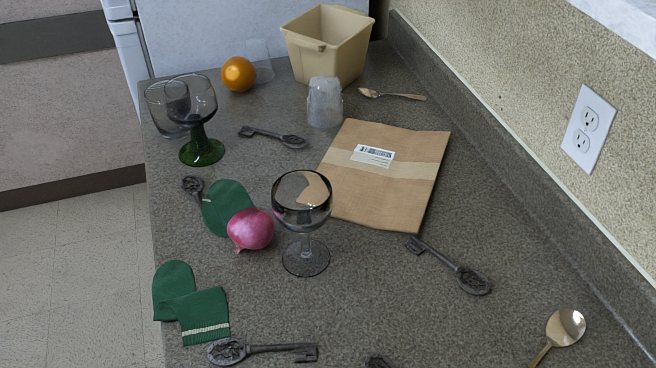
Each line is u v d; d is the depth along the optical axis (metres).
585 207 0.819
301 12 1.292
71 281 1.992
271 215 0.930
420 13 1.217
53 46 1.889
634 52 0.668
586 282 0.814
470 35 1.031
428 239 0.883
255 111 1.159
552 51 0.815
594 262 0.794
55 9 1.827
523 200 0.939
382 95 1.195
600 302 0.788
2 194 2.216
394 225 0.892
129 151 2.269
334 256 0.861
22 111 2.021
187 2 1.197
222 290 0.808
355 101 1.180
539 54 0.845
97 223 2.207
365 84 1.229
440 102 1.165
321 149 1.060
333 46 1.092
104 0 1.146
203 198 0.954
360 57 1.207
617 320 0.765
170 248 0.879
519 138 0.944
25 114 2.032
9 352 1.782
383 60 1.306
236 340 0.743
